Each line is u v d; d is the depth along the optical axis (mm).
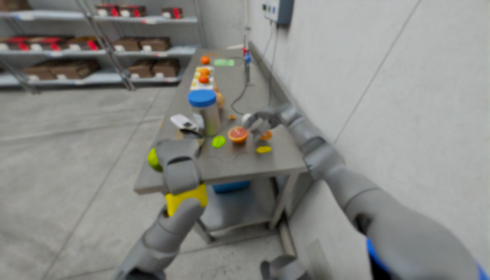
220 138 552
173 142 324
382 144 328
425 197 261
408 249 129
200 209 247
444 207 238
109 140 1686
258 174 468
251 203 989
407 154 282
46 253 955
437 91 233
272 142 559
